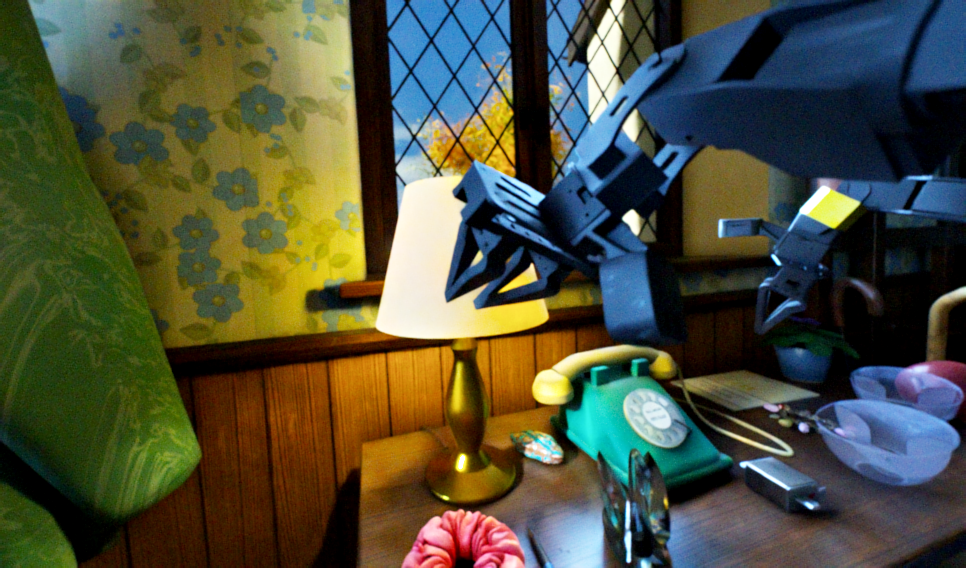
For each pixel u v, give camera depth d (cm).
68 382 36.7
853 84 11.1
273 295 55.1
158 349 44.2
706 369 83.3
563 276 27.8
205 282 52.3
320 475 58.4
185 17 50.1
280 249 55.1
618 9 238.9
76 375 37.3
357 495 60.4
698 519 38.2
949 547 34.3
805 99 12.6
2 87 34.8
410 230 39.3
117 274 41.1
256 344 53.1
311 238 56.3
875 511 38.2
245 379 54.5
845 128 12.7
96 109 47.6
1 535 33.3
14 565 33.6
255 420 55.2
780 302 89.8
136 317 42.2
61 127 40.2
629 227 21.5
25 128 35.8
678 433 46.4
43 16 45.6
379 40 84.3
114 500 39.1
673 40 106.0
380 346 58.9
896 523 36.5
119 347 40.3
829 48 12.3
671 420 47.8
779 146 15.5
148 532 51.6
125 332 40.9
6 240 34.0
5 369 33.2
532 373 69.4
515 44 94.8
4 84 34.9
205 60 51.0
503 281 30.5
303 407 57.2
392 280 40.2
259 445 55.5
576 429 52.7
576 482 45.2
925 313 109.8
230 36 51.8
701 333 82.2
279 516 56.8
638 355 56.3
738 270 84.9
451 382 45.7
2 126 34.4
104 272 40.0
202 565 53.9
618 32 240.2
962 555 41.7
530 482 45.6
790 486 38.7
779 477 40.2
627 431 45.8
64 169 38.2
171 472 43.2
